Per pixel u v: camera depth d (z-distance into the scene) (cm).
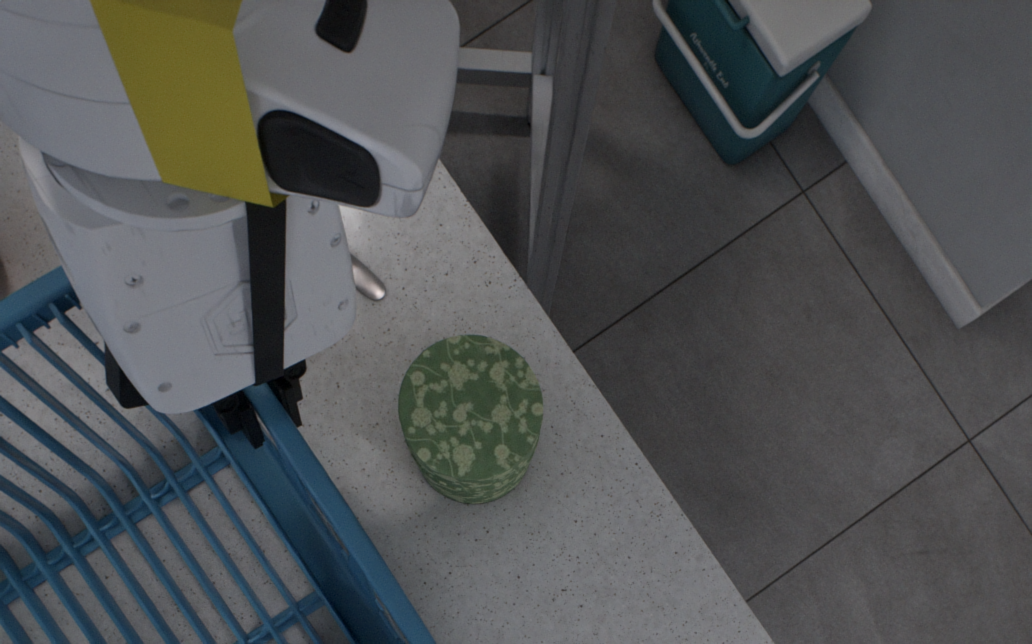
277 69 16.6
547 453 45.1
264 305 25.9
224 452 42.6
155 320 24.3
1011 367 138.7
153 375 26.5
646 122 133.9
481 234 44.7
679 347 134.8
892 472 137.6
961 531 138.6
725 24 113.4
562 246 96.8
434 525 44.7
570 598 45.3
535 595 45.2
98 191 20.3
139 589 43.1
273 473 43.9
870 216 136.7
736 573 136.1
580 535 45.3
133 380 26.8
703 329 135.1
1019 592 139.4
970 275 129.7
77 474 43.4
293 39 16.9
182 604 42.7
